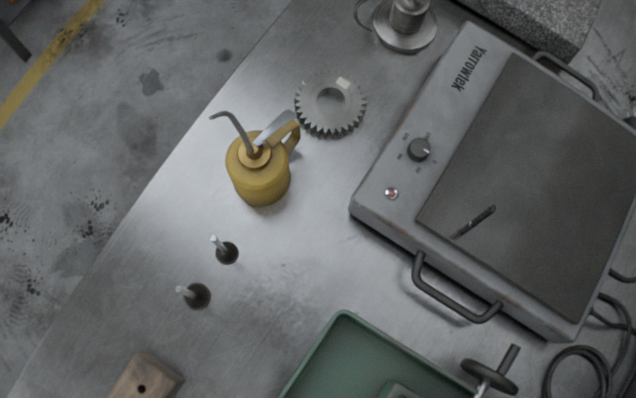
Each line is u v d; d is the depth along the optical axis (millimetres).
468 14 817
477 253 629
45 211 1650
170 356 679
